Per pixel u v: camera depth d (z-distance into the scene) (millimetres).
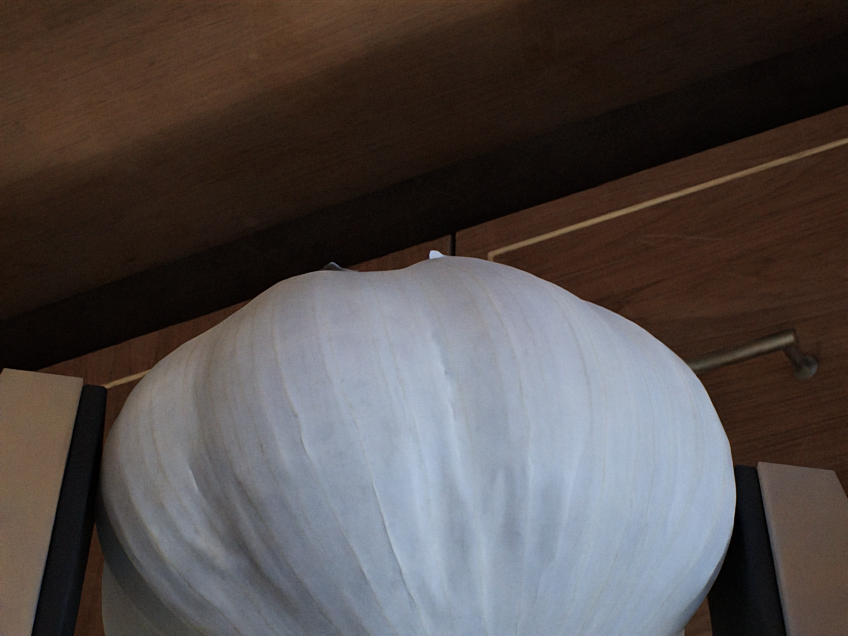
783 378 1595
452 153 1921
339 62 1829
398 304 183
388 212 1946
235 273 2006
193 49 1818
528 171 1887
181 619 179
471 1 1767
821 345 1591
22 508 179
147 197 1977
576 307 185
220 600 177
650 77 1836
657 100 1851
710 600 200
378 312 181
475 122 1887
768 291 1633
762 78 1806
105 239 2028
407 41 1807
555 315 182
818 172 1656
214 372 181
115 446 185
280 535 173
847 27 1780
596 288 1713
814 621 180
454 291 185
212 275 2019
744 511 192
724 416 1607
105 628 193
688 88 1840
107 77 1847
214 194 1973
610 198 1743
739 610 188
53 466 184
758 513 192
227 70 1839
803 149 1672
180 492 179
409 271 192
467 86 1850
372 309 181
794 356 1571
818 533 190
